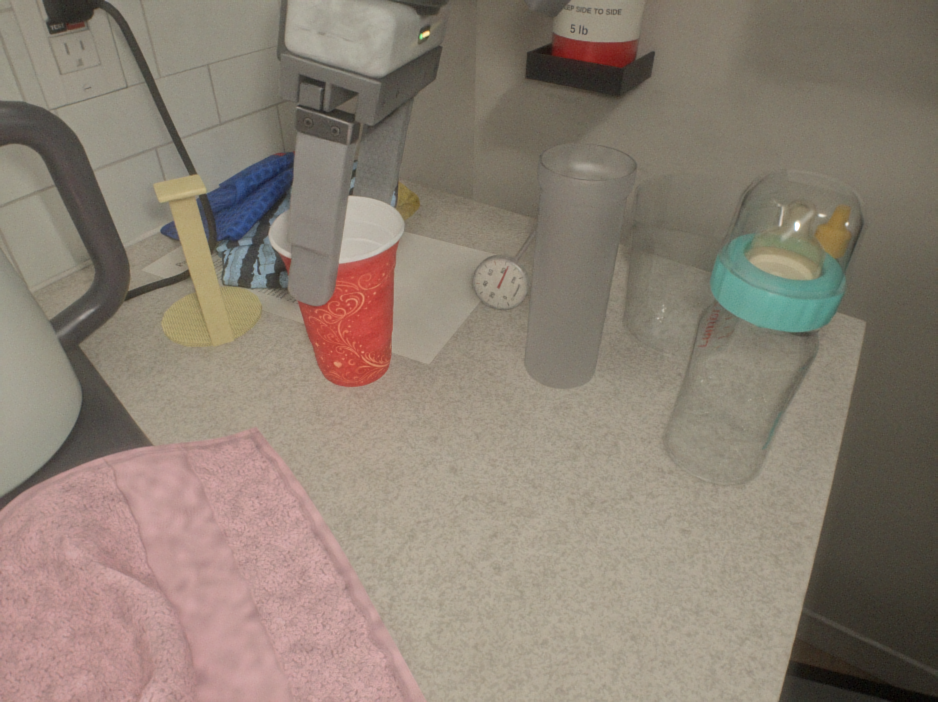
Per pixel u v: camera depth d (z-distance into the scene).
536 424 0.393
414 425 0.391
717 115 0.792
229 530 0.321
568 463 0.368
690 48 0.767
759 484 0.356
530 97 0.925
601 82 0.725
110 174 0.526
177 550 0.308
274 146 0.670
